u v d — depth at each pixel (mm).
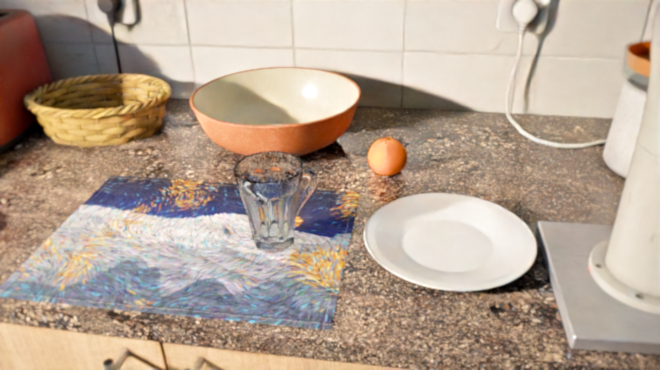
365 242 677
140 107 941
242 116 1009
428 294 623
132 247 706
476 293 623
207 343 595
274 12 1051
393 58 1058
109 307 610
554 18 980
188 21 1084
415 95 1086
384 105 1105
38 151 951
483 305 606
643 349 536
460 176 853
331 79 1008
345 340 566
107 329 609
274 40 1076
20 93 977
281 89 1045
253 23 1067
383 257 653
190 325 587
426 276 626
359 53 1064
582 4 962
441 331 574
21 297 625
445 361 556
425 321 587
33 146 969
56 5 1108
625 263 583
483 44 1020
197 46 1106
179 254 692
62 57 1161
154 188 834
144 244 711
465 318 589
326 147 946
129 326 601
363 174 863
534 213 761
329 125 845
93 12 1104
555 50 1005
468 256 670
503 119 1037
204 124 865
